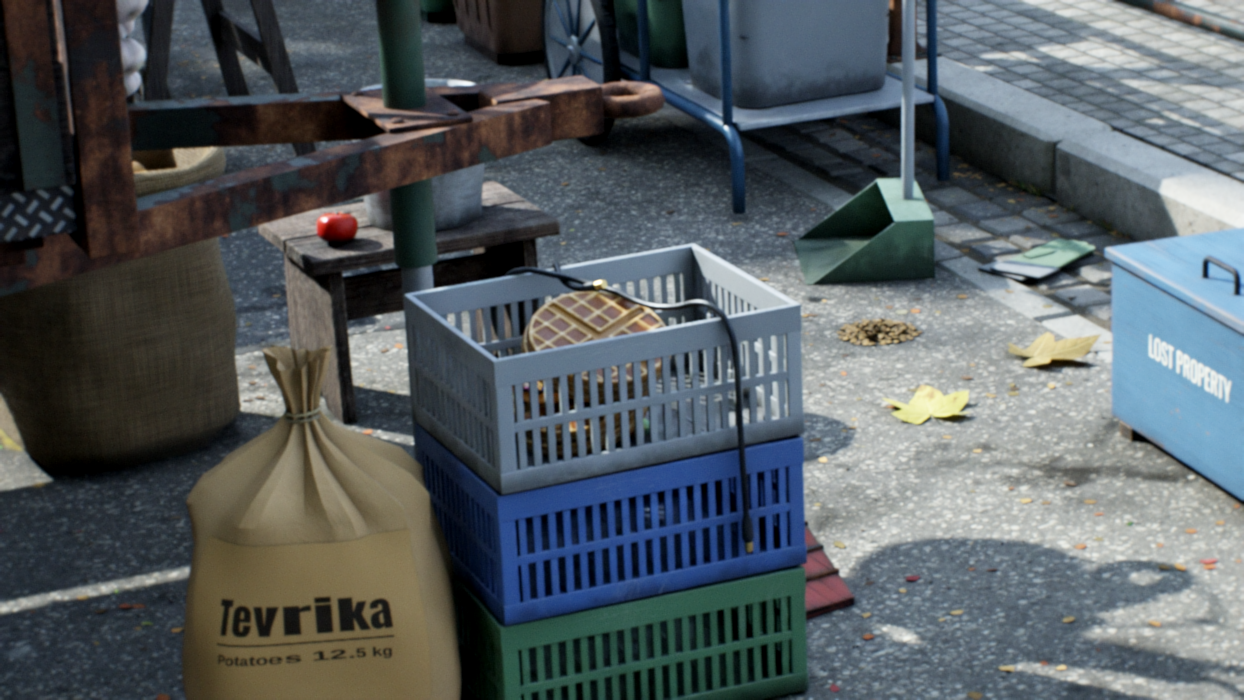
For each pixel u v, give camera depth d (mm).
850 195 5929
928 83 5923
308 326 4891
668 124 6514
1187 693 3741
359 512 3555
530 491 3562
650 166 6196
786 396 3669
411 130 4076
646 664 3695
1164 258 4483
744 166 6163
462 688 3810
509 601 3593
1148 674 3798
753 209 5862
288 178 3908
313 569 3548
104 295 4548
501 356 3821
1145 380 4502
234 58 6630
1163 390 4453
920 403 4772
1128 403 4566
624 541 3632
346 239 4762
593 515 3606
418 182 4193
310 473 3558
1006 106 6046
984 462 4520
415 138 4040
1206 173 5513
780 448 3679
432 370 3702
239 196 3861
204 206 3827
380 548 3561
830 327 5157
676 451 3622
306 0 7911
